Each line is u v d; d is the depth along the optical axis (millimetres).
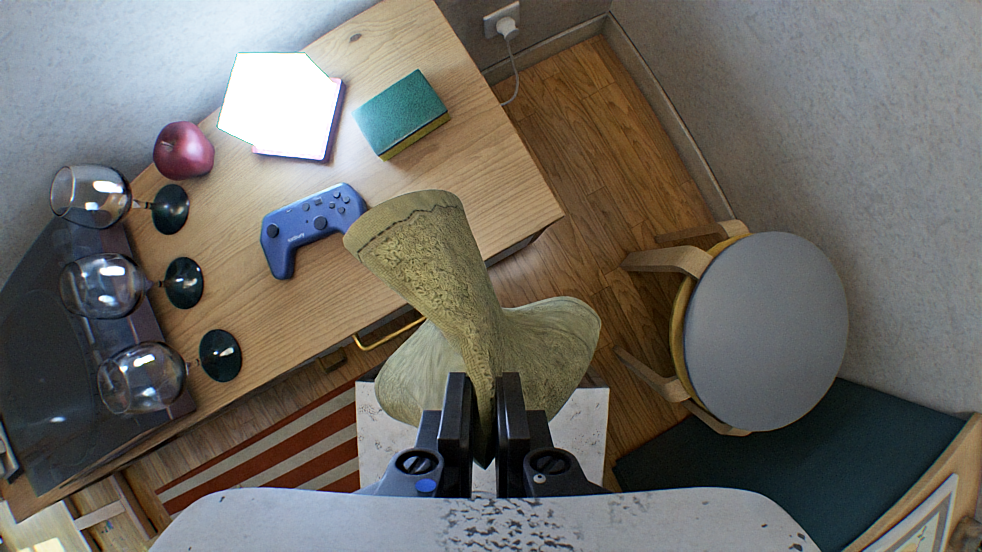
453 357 179
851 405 693
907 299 536
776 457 722
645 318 1138
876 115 456
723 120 860
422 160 546
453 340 132
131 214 575
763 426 628
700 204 1129
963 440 379
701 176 1070
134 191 575
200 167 515
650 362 1136
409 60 548
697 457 896
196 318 566
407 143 533
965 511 371
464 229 199
